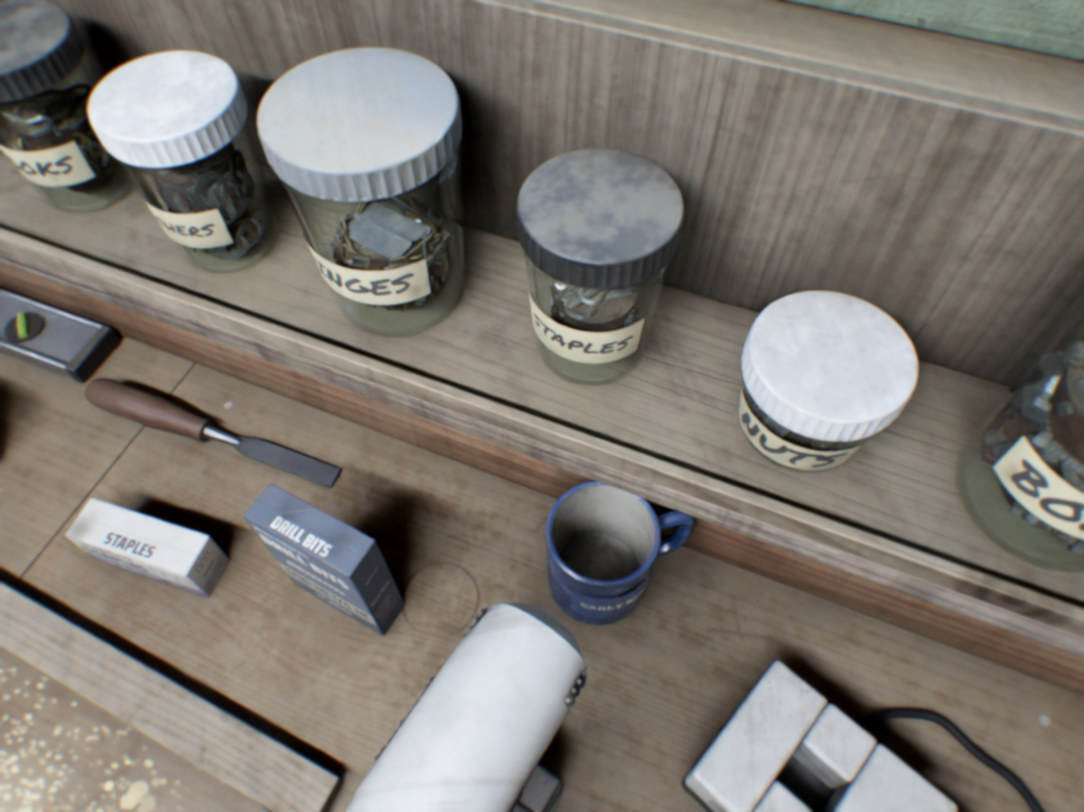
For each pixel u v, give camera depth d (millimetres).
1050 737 563
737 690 585
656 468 358
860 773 498
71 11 461
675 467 358
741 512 357
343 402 693
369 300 388
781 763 501
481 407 378
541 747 355
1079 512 300
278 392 734
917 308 384
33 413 734
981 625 554
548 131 389
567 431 369
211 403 737
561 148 394
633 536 619
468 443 656
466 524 664
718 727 571
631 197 333
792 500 363
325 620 620
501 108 389
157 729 559
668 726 572
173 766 563
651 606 622
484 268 447
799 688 526
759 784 494
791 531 352
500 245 457
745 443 380
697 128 353
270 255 456
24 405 740
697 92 339
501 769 337
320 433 716
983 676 588
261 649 609
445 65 382
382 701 585
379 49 361
